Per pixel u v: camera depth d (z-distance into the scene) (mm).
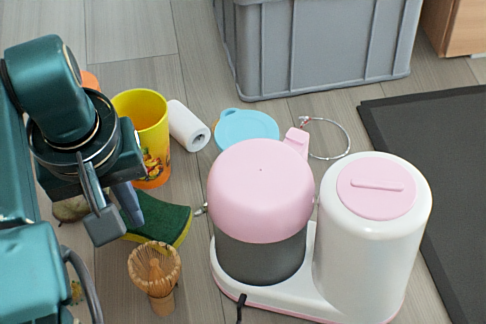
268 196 736
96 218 493
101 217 494
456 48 1126
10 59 452
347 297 784
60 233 945
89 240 936
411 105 1082
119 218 501
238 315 840
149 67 1158
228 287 849
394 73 1113
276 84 1079
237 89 1098
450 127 1050
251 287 833
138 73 1149
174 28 1222
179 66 1158
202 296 878
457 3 1063
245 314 861
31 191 420
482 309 854
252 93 1083
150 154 932
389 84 1121
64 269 381
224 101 1103
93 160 515
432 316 854
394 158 748
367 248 704
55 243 374
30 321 352
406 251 721
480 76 1129
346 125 1064
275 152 776
